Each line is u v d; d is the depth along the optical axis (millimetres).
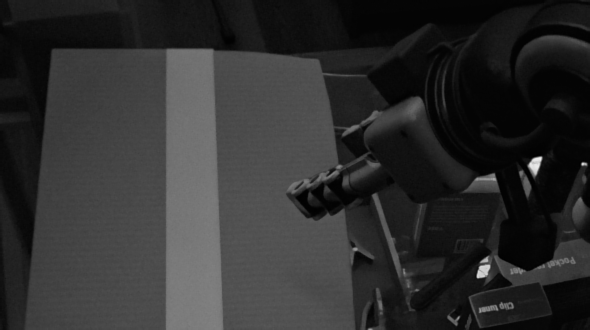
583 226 1030
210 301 732
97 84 845
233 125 839
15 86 1072
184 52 881
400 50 465
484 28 429
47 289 720
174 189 790
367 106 1098
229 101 854
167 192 787
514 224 498
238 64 882
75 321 707
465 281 1590
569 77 366
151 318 717
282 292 746
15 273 1179
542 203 480
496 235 2269
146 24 2526
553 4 373
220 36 2536
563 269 1144
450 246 1301
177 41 2505
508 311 836
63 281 726
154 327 713
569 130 377
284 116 853
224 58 884
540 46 369
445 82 445
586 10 360
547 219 484
